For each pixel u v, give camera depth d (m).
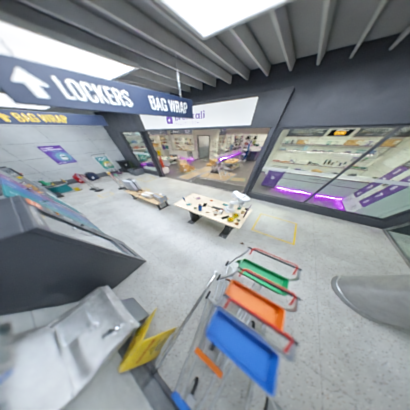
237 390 0.958
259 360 0.728
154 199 3.009
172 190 4.236
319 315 1.333
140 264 1.780
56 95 0.765
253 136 9.594
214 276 1.556
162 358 1.001
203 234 2.408
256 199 3.570
